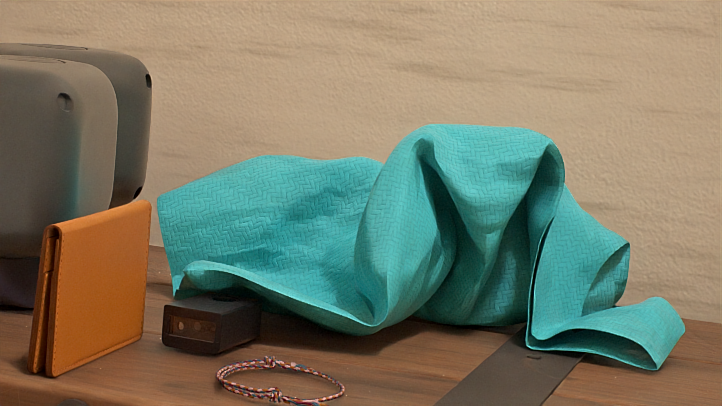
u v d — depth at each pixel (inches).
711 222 43.93
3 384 30.33
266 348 34.59
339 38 46.17
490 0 44.94
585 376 34.65
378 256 34.94
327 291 37.98
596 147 44.55
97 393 29.89
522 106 44.98
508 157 36.23
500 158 36.24
